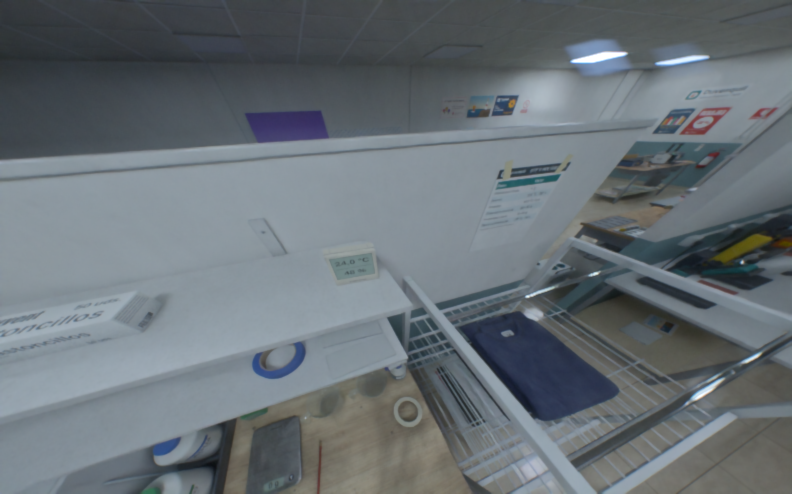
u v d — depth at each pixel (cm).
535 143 40.9
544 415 49.3
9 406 19.0
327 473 67.3
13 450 36.3
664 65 447.8
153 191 27.6
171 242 33.2
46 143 283.4
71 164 23.0
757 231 125.9
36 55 224.4
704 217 109.8
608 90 487.9
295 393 42.0
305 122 349.4
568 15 204.4
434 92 381.1
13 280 30.2
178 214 30.5
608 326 170.0
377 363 46.5
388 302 28.0
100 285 34.8
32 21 164.1
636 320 173.6
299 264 37.2
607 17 213.3
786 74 361.3
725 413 49.0
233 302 29.5
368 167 34.1
